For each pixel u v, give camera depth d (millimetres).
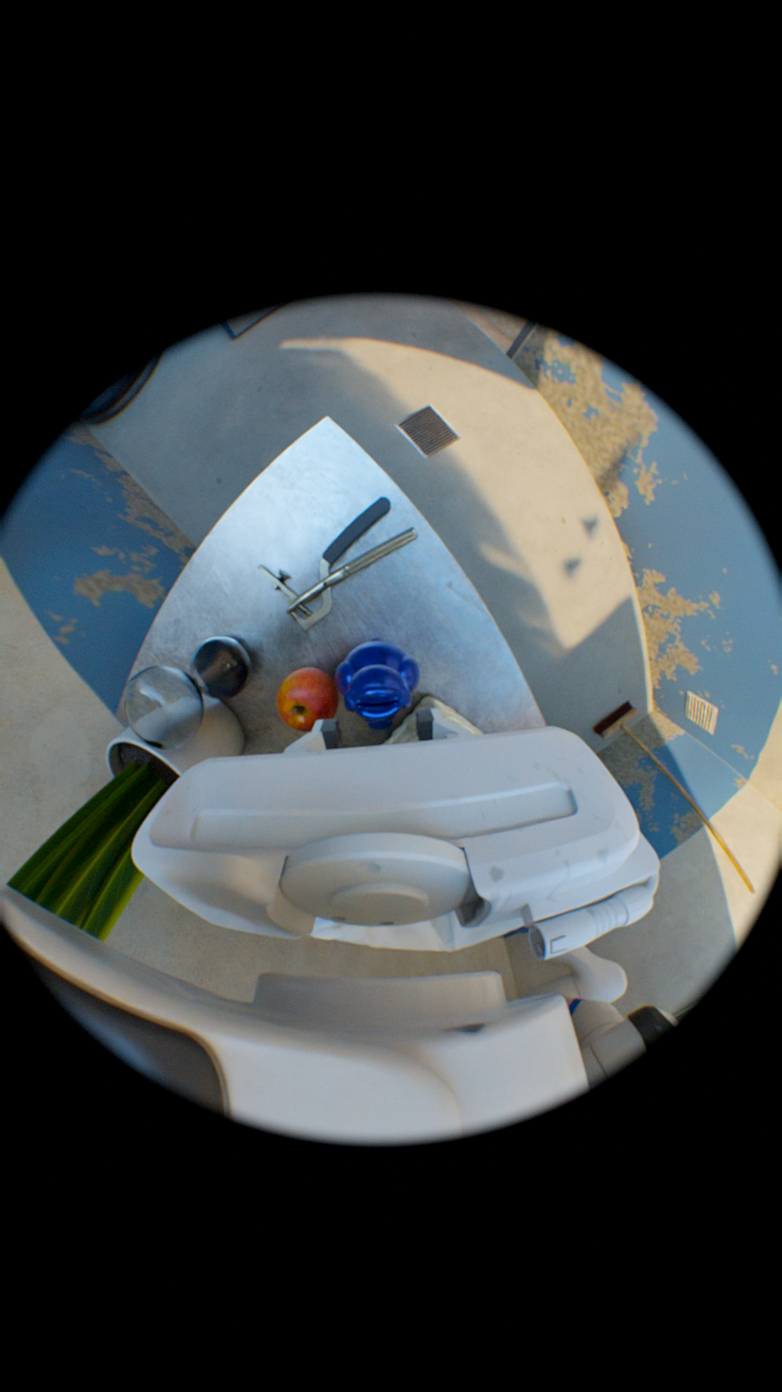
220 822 84
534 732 107
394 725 329
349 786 93
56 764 207
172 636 262
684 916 499
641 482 466
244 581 237
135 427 468
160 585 575
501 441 641
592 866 51
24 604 198
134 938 183
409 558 230
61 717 237
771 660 299
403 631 269
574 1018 211
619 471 515
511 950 989
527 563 913
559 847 58
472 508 812
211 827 82
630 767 1201
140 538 560
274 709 317
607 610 981
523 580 953
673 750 1012
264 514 202
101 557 398
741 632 402
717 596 448
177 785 95
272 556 226
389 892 60
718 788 674
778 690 295
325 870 58
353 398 565
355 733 336
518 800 79
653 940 542
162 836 69
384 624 265
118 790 168
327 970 369
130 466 580
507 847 62
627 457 434
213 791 96
